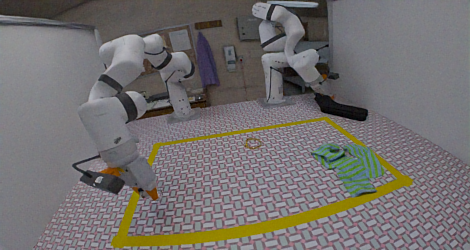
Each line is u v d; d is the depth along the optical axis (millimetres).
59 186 412
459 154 342
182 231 324
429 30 338
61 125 478
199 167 530
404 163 401
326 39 4903
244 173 483
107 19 1432
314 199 364
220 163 538
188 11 1583
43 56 384
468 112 297
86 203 401
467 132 309
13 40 251
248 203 383
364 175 394
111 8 1369
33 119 357
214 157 571
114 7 1371
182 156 596
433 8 282
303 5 2902
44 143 391
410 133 530
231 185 445
